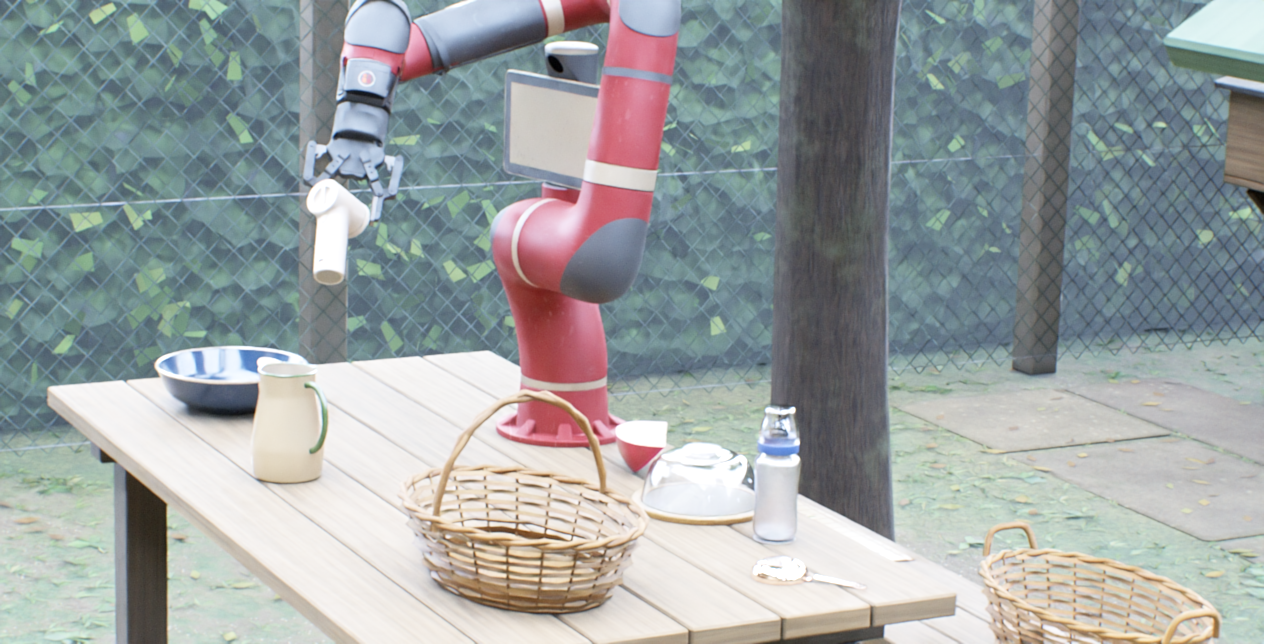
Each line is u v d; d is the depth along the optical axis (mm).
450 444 4367
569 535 3783
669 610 3597
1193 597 4187
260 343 7485
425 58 4210
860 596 3680
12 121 6689
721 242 8061
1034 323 8176
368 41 4028
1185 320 8417
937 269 7973
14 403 7213
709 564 3795
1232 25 1351
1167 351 8582
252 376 4646
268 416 4106
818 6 5805
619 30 4137
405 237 7611
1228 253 8840
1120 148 8627
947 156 8350
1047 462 7268
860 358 5969
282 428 4101
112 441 4337
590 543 3501
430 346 7307
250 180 7377
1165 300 8833
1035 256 8137
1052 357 8229
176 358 4602
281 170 7021
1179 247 8814
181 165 7283
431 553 3639
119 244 7252
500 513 4004
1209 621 4110
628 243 4160
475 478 4180
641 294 7978
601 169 4148
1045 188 8092
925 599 3682
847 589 3708
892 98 5938
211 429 4413
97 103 7148
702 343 8102
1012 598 4151
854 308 5947
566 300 4368
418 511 3614
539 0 4245
